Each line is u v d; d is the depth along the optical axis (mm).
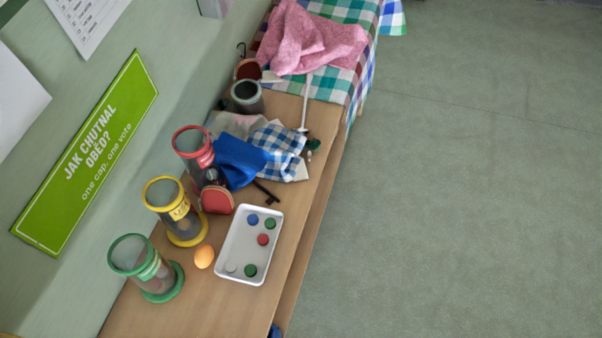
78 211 778
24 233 669
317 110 1241
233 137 1159
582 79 2309
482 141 2128
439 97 2272
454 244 1867
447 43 2465
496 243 1865
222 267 1009
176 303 975
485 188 1999
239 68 1221
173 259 1027
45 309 767
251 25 1366
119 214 915
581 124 2165
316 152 1169
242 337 935
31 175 661
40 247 709
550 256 1831
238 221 1065
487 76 2335
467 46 2449
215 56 1170
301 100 1260
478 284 1779
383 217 1937
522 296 1751
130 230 973
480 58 2401
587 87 2281
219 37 1166
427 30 2521
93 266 873
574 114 2196
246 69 1234
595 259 1821
